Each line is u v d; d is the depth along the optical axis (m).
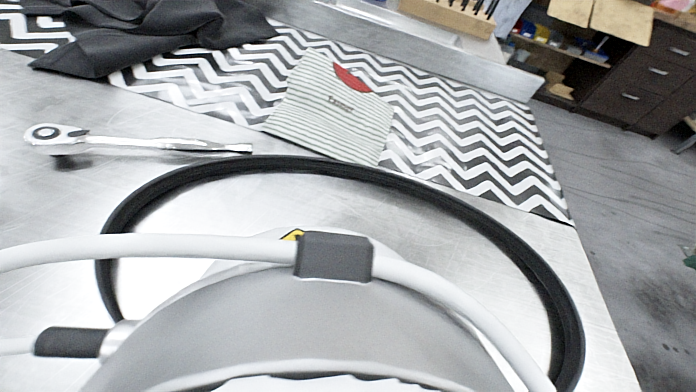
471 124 0.543
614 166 2.342
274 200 0.334
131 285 0.246
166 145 0.321
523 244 0.358
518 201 0.435
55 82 0.367
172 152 0.326
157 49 0.433
